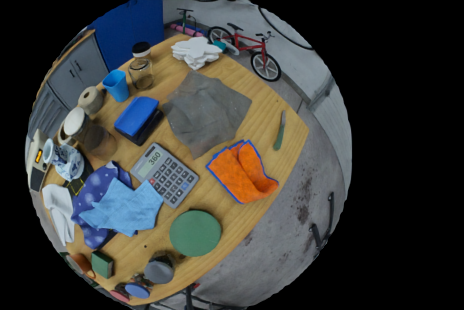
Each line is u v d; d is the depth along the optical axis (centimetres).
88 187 35.5
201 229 33.0
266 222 117.7
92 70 116.4
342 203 116.1
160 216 37.8
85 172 39.4
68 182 38.1
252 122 45.5
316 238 96.0
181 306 87.9
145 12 93.5
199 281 101.5
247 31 137.5
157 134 43.4
